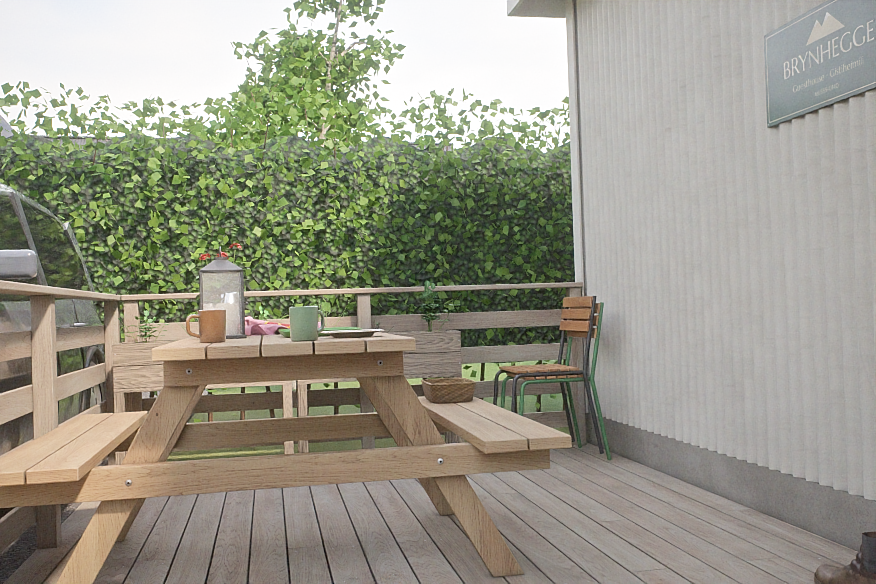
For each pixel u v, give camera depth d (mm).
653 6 4089
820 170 2930
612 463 4429
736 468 3487
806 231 3011
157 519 3570
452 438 4822
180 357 2253
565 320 4862
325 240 6102
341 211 6152
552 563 2756
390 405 2579
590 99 4906
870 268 2702
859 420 2774
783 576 2554
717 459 3634
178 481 2420
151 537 3249
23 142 5701
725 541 2942
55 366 3205
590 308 4578
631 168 4429
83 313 4842
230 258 5932
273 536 3207
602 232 4811
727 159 3481
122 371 4247
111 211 5755
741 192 3396
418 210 6280
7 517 2807
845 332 2802
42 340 3153
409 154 6360
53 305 3204
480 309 6351
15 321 3554
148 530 3361
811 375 3007
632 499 3612
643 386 4352
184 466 2423
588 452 4778
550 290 6383
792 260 3090
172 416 2458
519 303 6353
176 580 2709
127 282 5821
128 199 5675
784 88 3076
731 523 3175
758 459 3323
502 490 3872
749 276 3378
